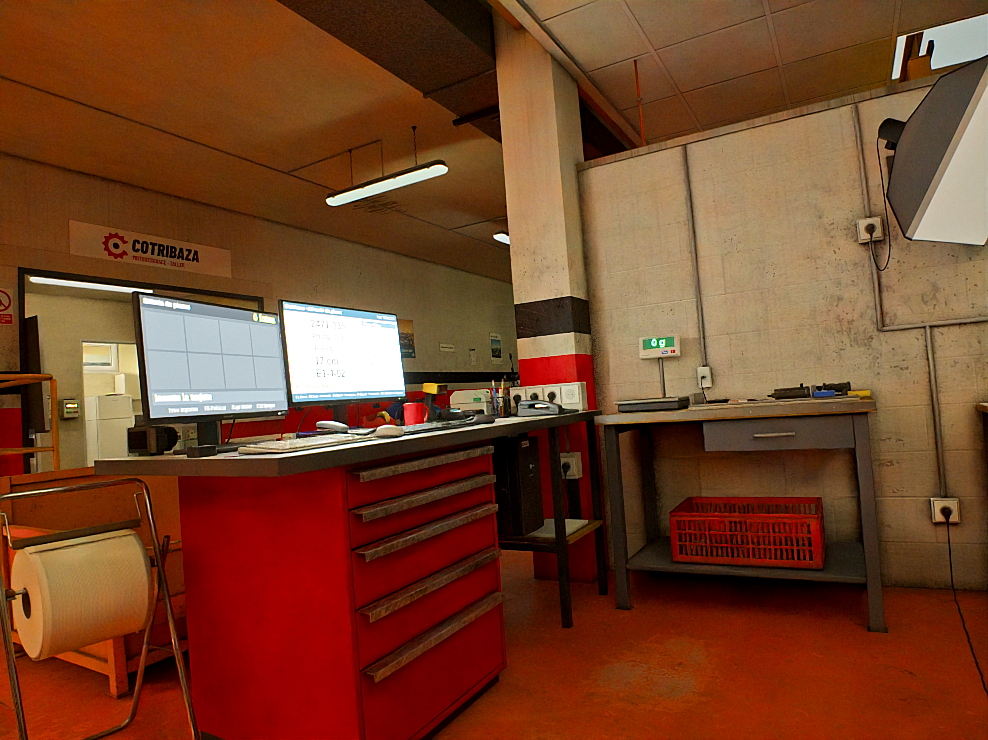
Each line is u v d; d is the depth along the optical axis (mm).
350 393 2277
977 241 2442
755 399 2785
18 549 1477
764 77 3696
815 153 2845
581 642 2378
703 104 4022
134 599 1560
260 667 1639
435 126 5196
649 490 3162
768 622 2415
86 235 5472
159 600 2219
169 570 2285
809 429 2346
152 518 1745
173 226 6245
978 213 2347
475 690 1918
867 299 2739
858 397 2302
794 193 2891
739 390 3009
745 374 2996
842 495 2781
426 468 1805
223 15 3488
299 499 1566
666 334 3188
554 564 3214
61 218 5294
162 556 1740
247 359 1836
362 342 2379
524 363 3310
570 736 1716
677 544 2656
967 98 2063
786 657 2092
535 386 3077
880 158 2713
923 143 2258
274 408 1918
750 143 2989
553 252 3232
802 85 3823
